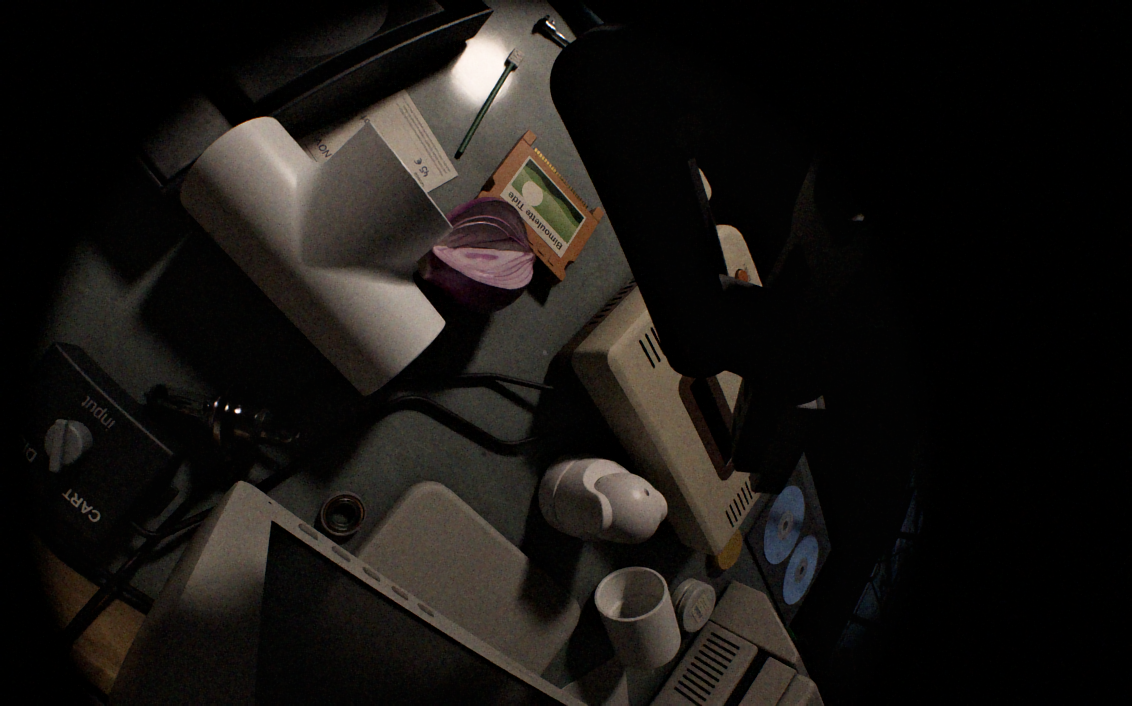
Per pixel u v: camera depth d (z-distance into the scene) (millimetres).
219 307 229
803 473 561
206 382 233
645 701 472
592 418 349
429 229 197
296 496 266
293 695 79
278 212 179
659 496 307
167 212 207
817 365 64
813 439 2248
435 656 170
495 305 255
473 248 250
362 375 222
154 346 217
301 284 194
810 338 61
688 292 63
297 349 253
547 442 347
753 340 71
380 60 210
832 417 2423
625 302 317
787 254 69
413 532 289
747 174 1735
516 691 211
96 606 181
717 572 493
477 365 308
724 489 359
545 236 297
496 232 249
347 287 198
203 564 95
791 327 63
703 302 63
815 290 57
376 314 206
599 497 285
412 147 261
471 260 244
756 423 87
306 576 144
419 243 202
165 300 216
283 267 190
